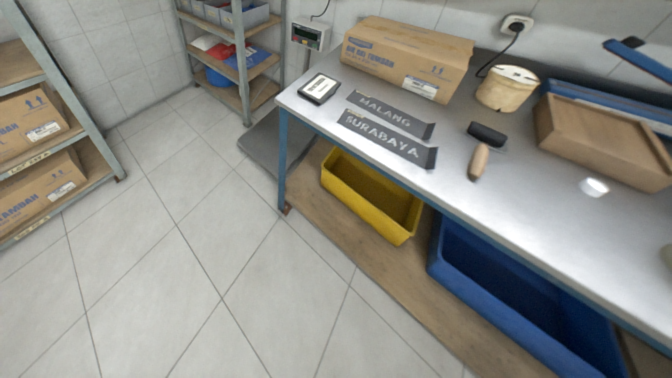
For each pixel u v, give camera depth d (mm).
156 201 1239
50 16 1217
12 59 960
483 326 725
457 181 513
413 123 663
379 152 580
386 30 893
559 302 764
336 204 1044
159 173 1379
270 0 1601
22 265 1008
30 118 946
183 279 965
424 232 947
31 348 810
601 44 639
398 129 645
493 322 717
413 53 735
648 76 663
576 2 697
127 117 1760
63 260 1022
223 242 1077
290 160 1372
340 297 916
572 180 514
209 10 1429
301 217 1167
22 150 962
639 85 676
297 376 756
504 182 511
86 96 1487
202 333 837
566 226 436
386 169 551
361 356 790
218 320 864
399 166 546
